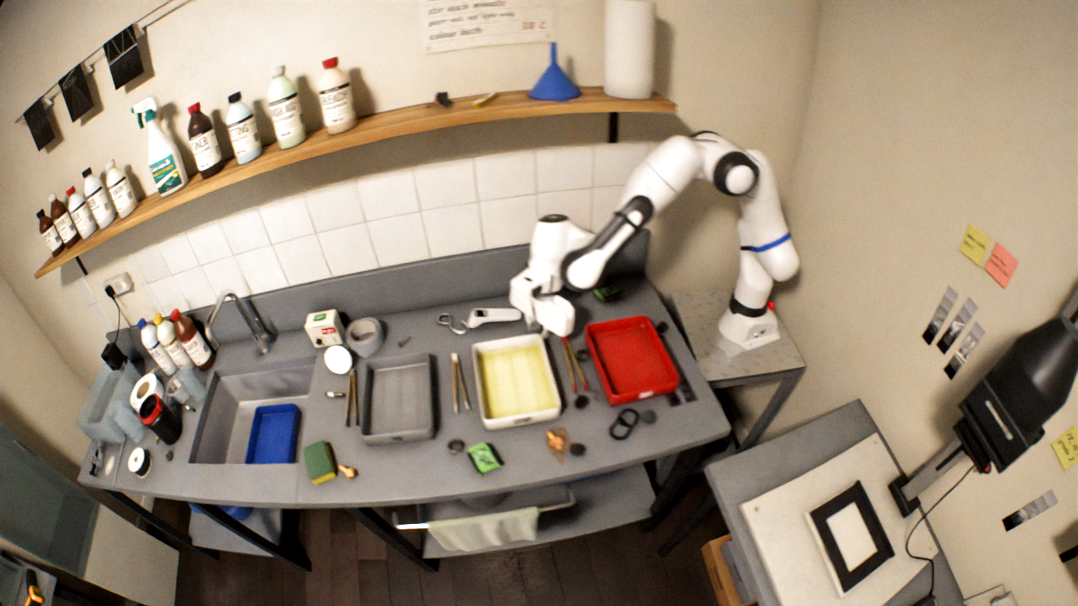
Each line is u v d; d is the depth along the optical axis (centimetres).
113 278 79.1
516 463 84.3
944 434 63.9
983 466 32.1
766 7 78.0
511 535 89.7
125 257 78.6
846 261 102.0
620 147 102.2
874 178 83.0
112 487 61.2
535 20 76.0
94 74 41.3
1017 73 27.9
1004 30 26.3
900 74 61.1
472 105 78.2
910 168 68.8
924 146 61.9
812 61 90.2
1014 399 26.8
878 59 66.2
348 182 91.6
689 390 96.9
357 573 132.2
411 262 111.9
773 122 104.0
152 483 66.8
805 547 68.4
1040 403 22.1
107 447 70.4
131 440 75.2
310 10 60.7
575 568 139.5
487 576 136.9
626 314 117.6
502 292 124.0
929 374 71.0
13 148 33.6
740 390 176.9
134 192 68.5
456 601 127.8
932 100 54.3
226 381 105.2
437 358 106.8
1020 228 38.7
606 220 116.8
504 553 145.0
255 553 112.4
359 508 85.4
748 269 109.2
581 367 103.9
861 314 98.0
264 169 67.0
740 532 76.7
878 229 86.0
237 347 109.0
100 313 84.7
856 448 85.3
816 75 92.3
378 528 95.1
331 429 89.1
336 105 68.4
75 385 94.0
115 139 56.2
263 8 55.7
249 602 108.9
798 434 94.3
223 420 99.9
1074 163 21.4
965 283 57.4
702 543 142.7
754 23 81.5
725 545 125.4
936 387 68.3
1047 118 24.7
